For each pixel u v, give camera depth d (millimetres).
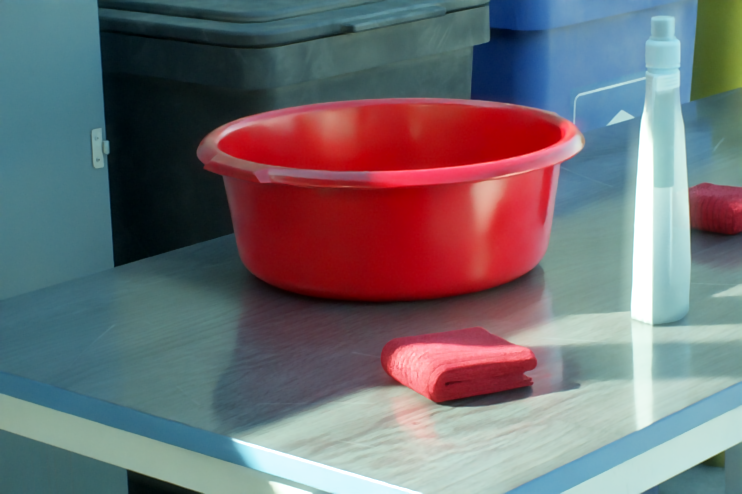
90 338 1975
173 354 1918
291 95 2673
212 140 2149
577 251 2224
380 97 2800
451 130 2320
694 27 3318
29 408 1887
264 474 1694
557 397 1767
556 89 3082
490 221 2037
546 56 3051
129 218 2865
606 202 2432
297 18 2699
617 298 2048
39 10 2552
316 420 1730
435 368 1750
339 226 2017
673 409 1728
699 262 2166
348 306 2051
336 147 2326
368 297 2046
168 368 1878
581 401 1755
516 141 2269
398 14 2746
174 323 2014
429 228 2013
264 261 2091
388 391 1797
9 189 2558
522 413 1731
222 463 1726
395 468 1617
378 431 1700
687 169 2584
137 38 2740
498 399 1767
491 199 2028
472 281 2053
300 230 2038
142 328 2001
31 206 2587
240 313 2040
